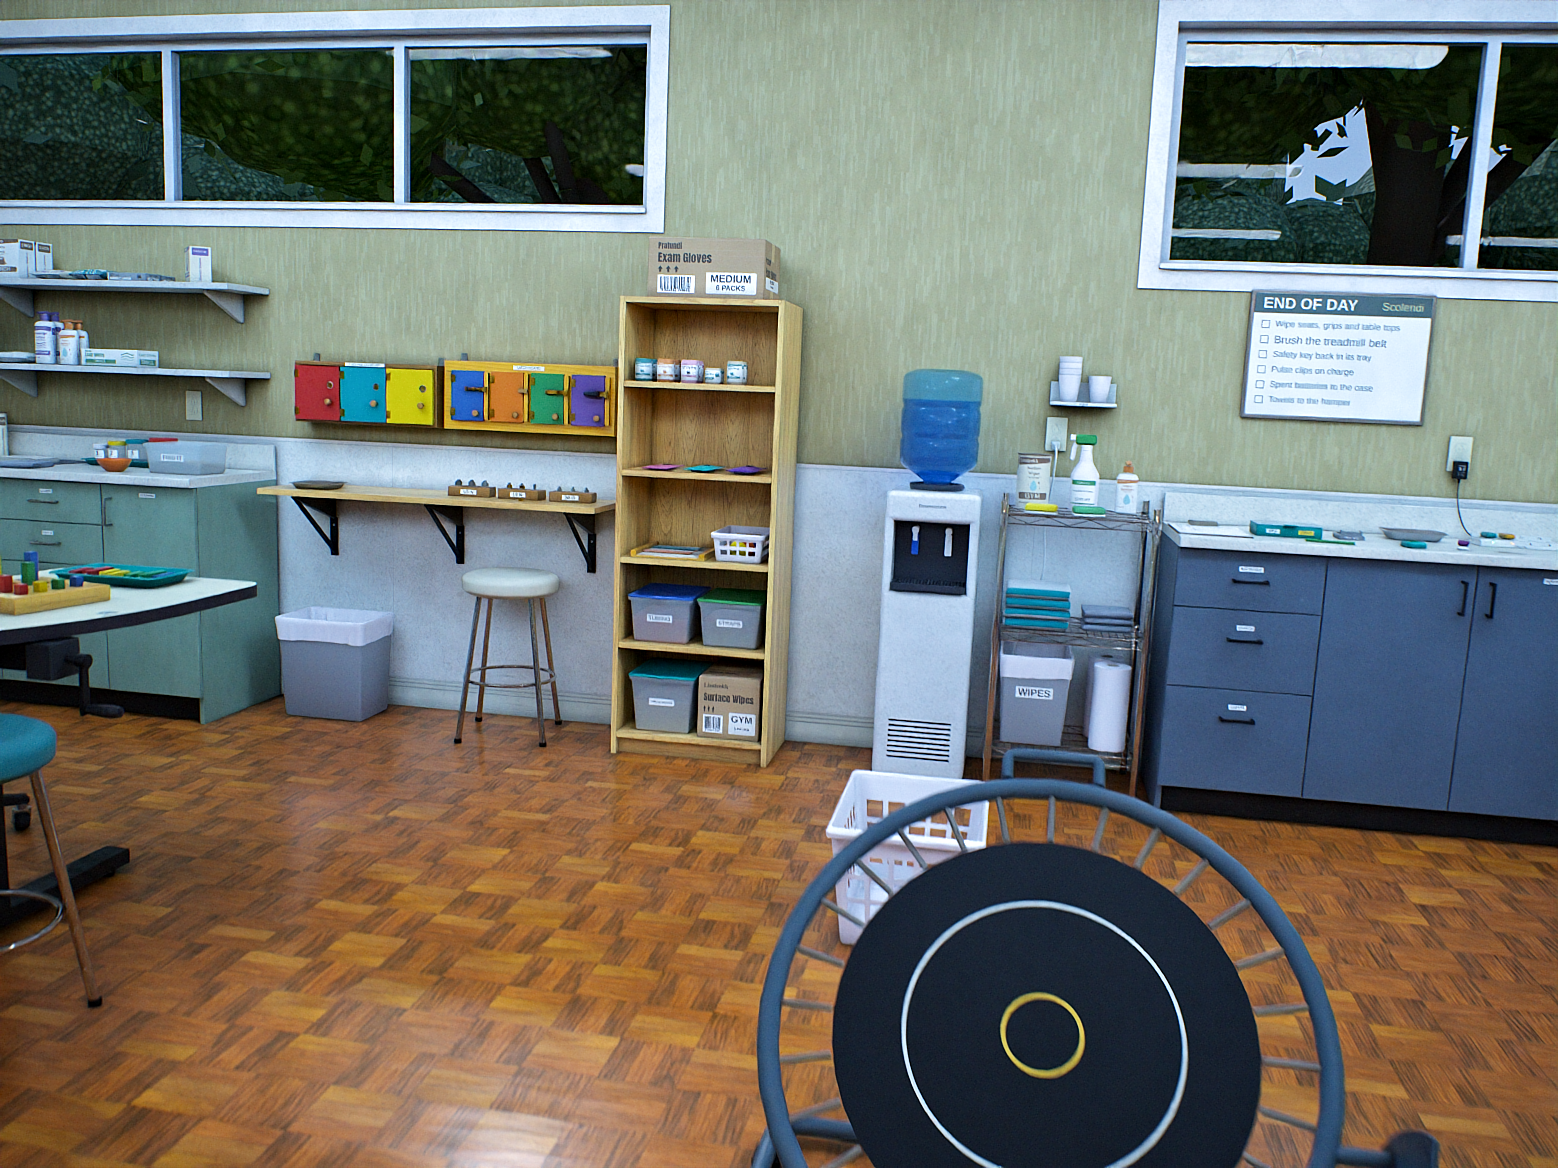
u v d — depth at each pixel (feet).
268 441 16.295
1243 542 12.591
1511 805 12.572
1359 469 13.961
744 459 15.110
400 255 15.626
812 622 15.330
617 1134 7.206
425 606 16.231
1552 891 11.519
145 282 15.348
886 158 14.397
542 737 14.836
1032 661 13.641
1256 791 13.014
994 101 14.092
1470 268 13.691
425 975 9.033
